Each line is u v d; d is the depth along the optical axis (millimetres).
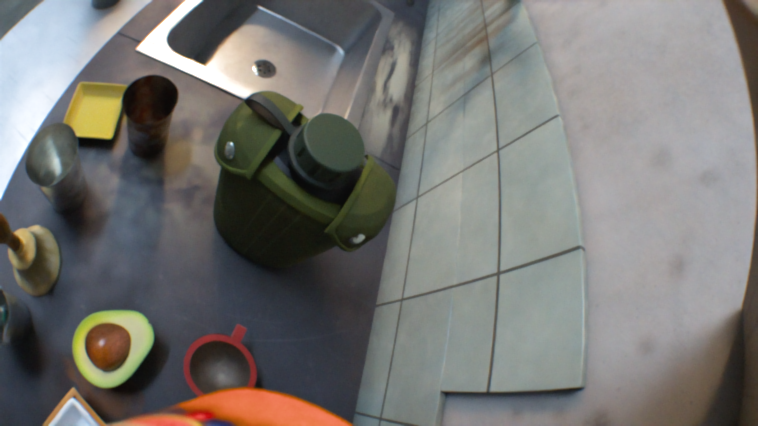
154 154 359
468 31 577
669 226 183
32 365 195
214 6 545
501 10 497
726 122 142
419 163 536
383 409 363
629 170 231
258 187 261
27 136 346
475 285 332
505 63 432
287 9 752
